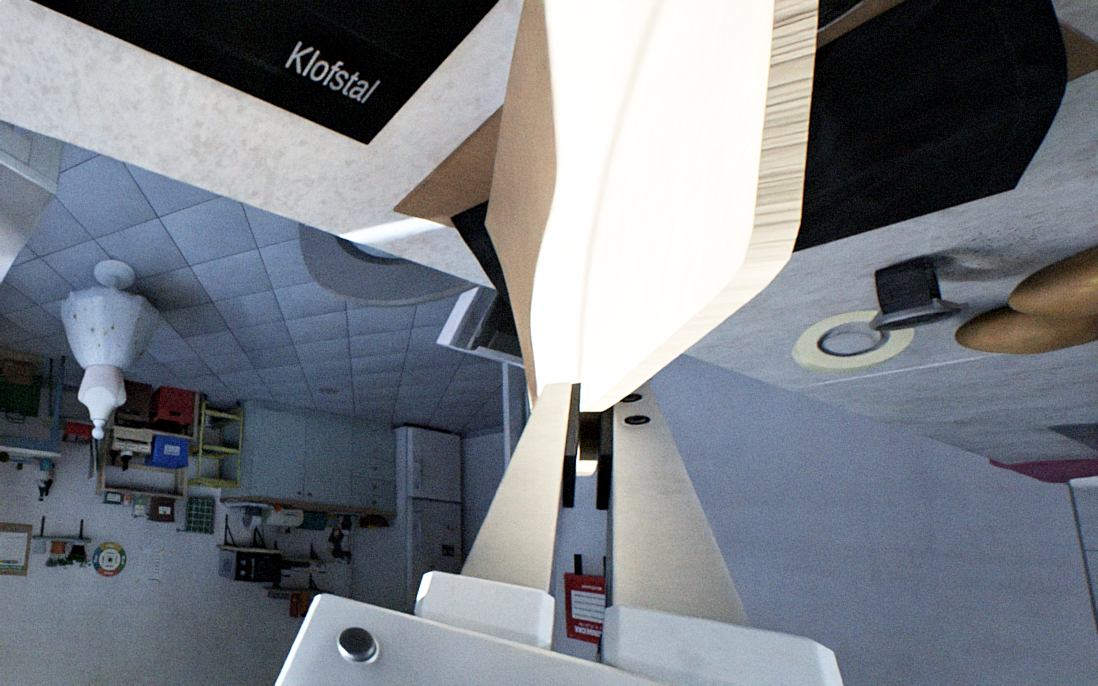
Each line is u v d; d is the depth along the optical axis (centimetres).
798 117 5.1
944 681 99.3
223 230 151.9
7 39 21.5
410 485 356.3
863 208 26.8
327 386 299.3
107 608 337.1
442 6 18.4
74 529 335.3
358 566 401.5
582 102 12.4
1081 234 27.6
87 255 172.9
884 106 20.8
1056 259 29.8
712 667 5.4
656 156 8.3
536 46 16.5
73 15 19.8
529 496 9.0
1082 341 32.3
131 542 348.4
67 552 331.9
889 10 17.3
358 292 70.8
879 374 48.3
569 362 13.3
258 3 18.8
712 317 6.0
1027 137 21.9
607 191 10.7
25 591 319.6
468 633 6.3
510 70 20.3
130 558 346.8
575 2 12.9
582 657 163.1
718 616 6.0
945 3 17.0
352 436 358.0
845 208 26.9
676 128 7.6
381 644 6.8
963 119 21.1
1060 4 17.0
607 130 10.8
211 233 154.0
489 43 19.9
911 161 23.7
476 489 372.0
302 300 192.8
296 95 22.6
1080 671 86.7
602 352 9.5
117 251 168.7
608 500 9.8
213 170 28.3
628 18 9.8
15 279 195.2
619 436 9.1
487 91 22.0
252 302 197.9
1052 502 90.9
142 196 139.2
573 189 13.1
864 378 49.5
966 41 18.1
